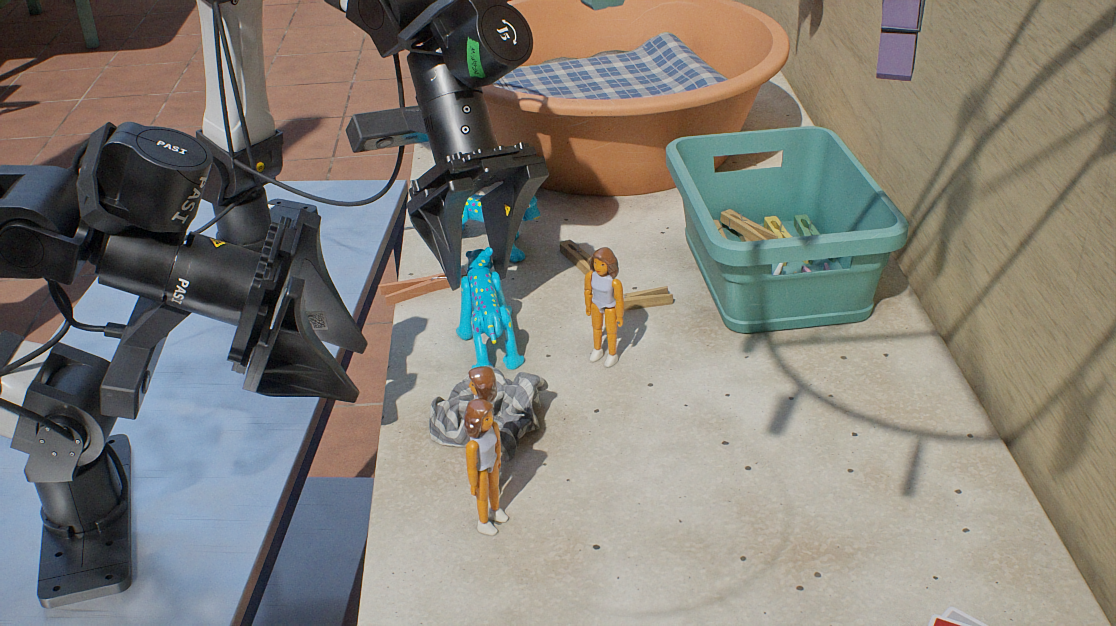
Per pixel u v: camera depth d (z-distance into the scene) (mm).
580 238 1212
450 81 1005
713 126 1251
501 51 956
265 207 1354
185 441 1072
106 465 953
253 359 846
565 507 865
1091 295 771
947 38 1001
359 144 1077
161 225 811
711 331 1054
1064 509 831
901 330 1042
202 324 1243
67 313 906
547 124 1221
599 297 985
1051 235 826
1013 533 819
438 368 1024
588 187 1281
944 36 1008
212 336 1222
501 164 987
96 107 3777
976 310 976
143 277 831
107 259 823
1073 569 787
